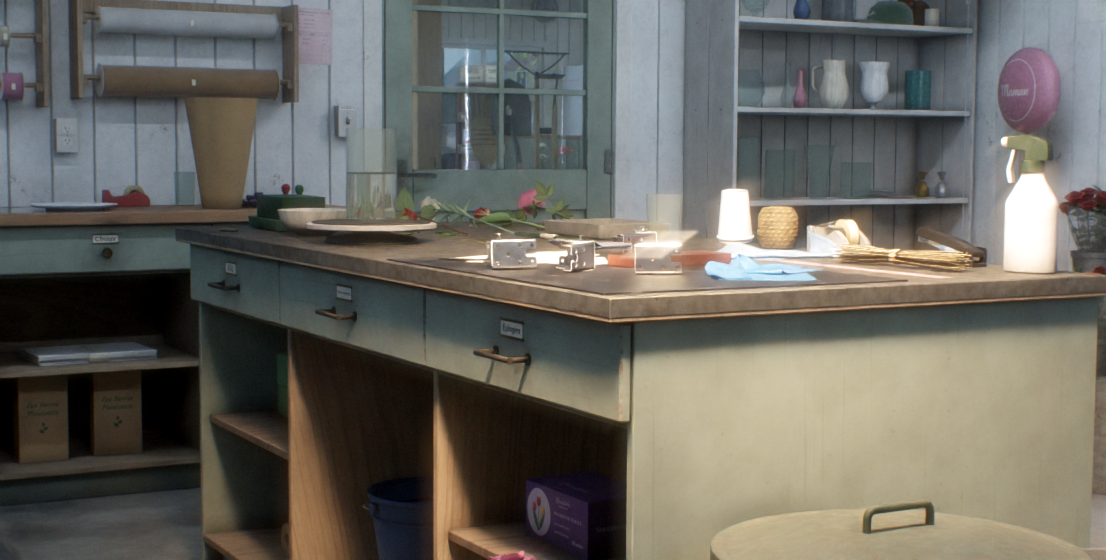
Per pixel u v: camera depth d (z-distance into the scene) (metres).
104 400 5.229
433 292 2.861
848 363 2.513
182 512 4.913
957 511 2.645
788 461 2.471
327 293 3.309
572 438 3.053
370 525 3.696
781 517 2.412
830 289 2.462
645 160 6.577
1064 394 2.743
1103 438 5.214
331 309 3.274
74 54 5.385
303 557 3.624
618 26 6.462
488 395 2.961
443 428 2.922
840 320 2.500
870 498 2.554
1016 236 2.770
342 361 3.634
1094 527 4.789
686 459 2.380
